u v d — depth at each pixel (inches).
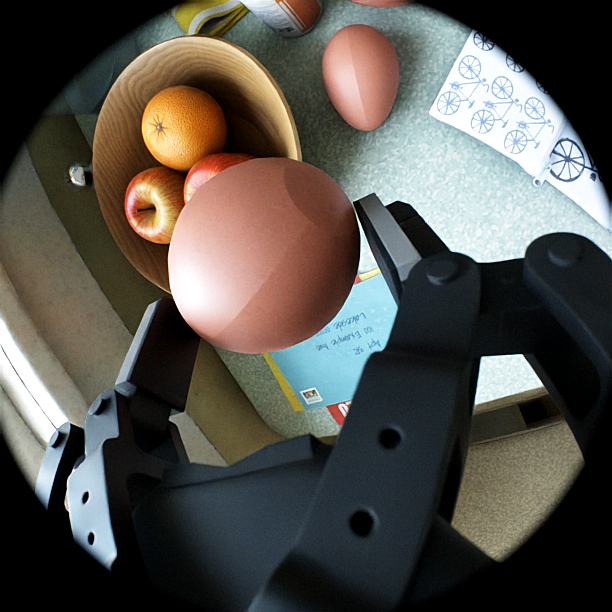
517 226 9.09
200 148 8.93
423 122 8.84
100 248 14.11
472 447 20.62
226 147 11.06
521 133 7.44
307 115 9.91
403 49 8.11
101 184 10.66
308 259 2.59
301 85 9.55
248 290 2.62
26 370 8.49
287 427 16.66
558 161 7.62
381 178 9.98
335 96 7.86
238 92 9.30
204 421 15.63
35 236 10.82
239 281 2.59
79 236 13.30
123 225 11.50
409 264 2.18
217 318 2.89
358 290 11.61
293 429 16.57
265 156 10.72
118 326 12.86
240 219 2.49
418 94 8.55
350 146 9.89
